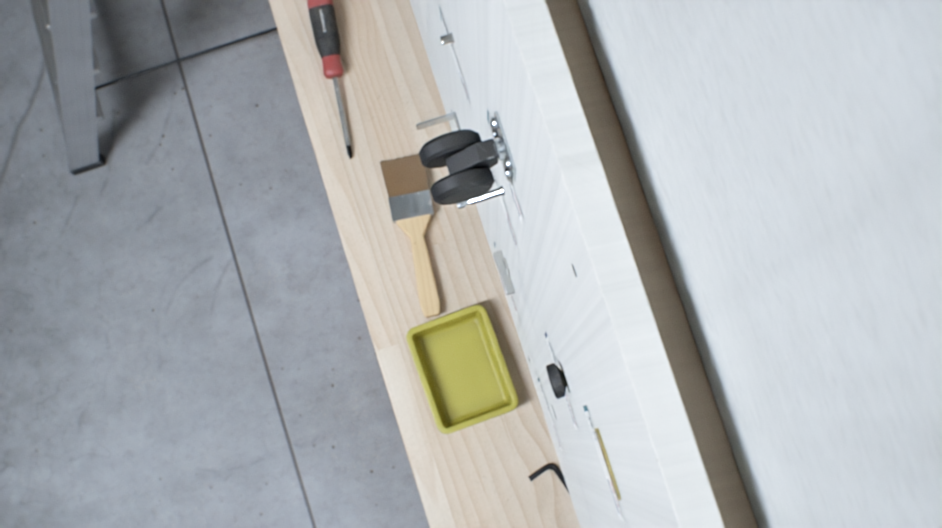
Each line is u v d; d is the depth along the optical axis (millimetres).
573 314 646
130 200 2386
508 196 833
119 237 2375
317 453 2314
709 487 493
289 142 2401
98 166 2384
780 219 358
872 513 356
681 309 548
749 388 468
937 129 234
